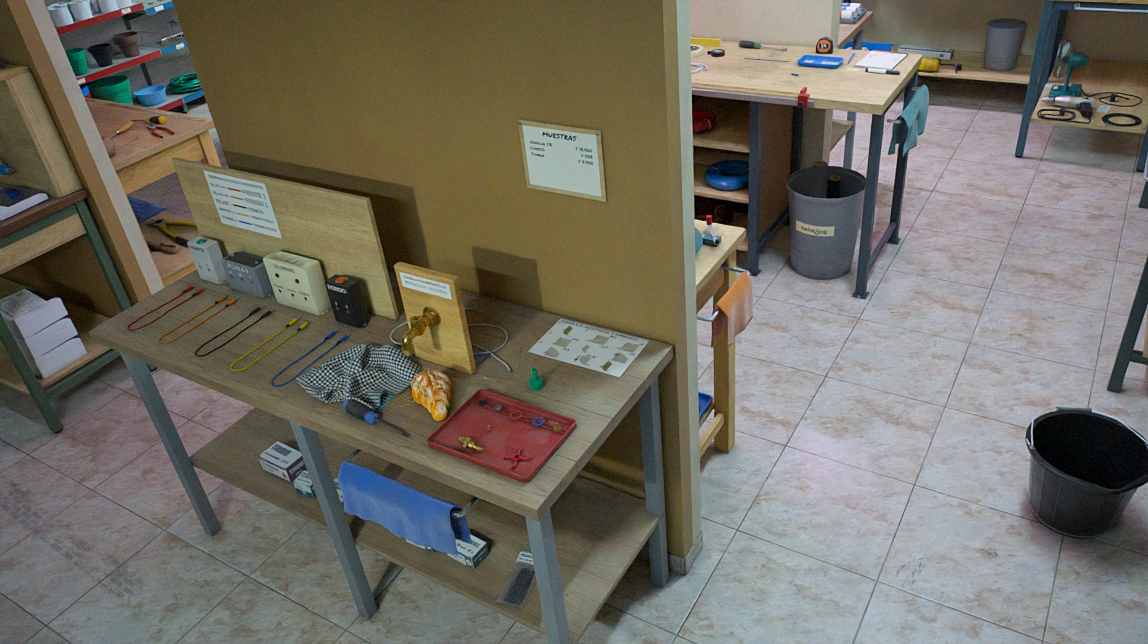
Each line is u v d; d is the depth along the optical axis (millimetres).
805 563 2575
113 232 3445
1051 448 2673
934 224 4190
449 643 2462
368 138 2328
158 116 3899
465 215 2282
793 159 4133
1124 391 3068
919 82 5805
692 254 2084
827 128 4078
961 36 5591
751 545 2652
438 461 1848
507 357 2143
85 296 3875
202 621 2612
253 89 2481
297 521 2926
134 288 3575
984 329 3451
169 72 6950
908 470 2850
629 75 1799
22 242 3198
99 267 3642
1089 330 3380
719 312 2378
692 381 2276
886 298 3700
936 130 5119
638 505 2430
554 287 2244
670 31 1730
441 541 1847
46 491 3179
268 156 2609
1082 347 3297
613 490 2488
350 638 2508
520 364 2113
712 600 2497
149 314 2494
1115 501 2424
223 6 2365
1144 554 2486
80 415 3555
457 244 2359
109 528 2985
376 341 2260
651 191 1922
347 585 2674
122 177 3629
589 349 2137
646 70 1771
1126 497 2427
